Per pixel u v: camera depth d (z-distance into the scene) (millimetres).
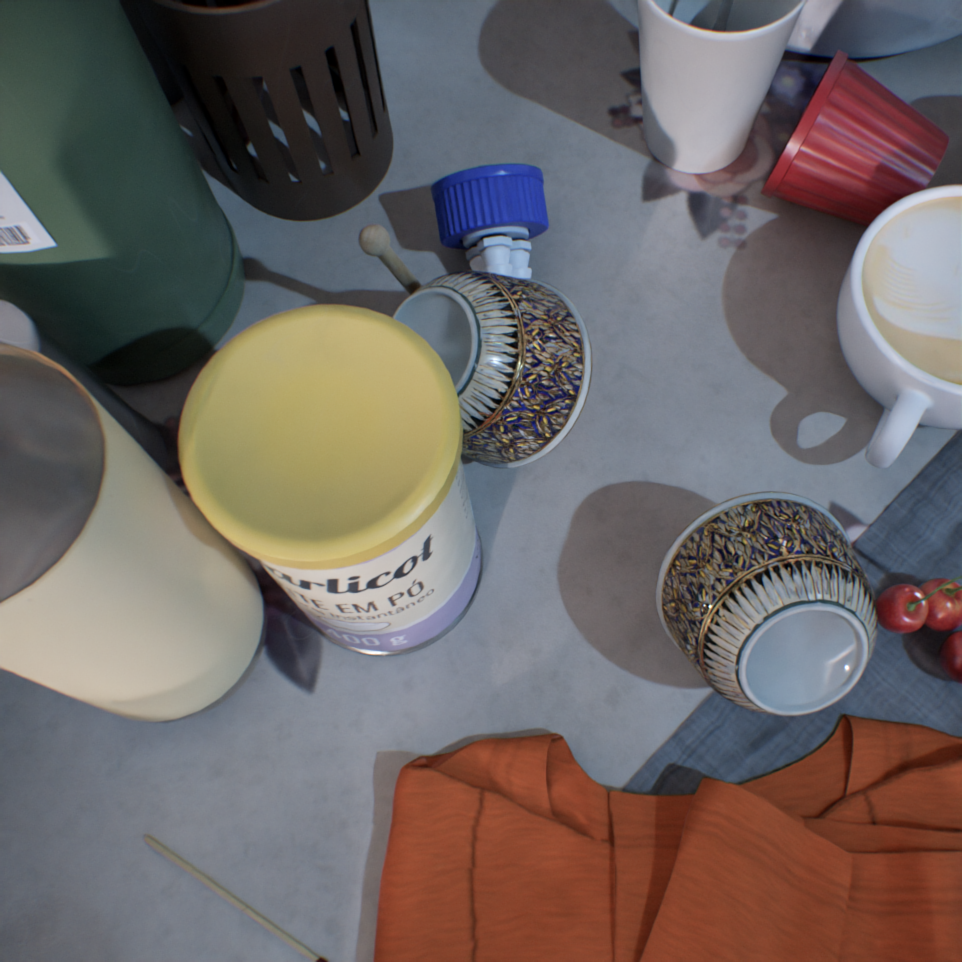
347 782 442
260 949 420
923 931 400
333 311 350
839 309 466
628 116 556
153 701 403
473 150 551
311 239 534
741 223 532
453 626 460
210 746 448
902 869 411
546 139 552
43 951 422
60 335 461
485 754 436
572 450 492
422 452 333
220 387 343
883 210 497
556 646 460
